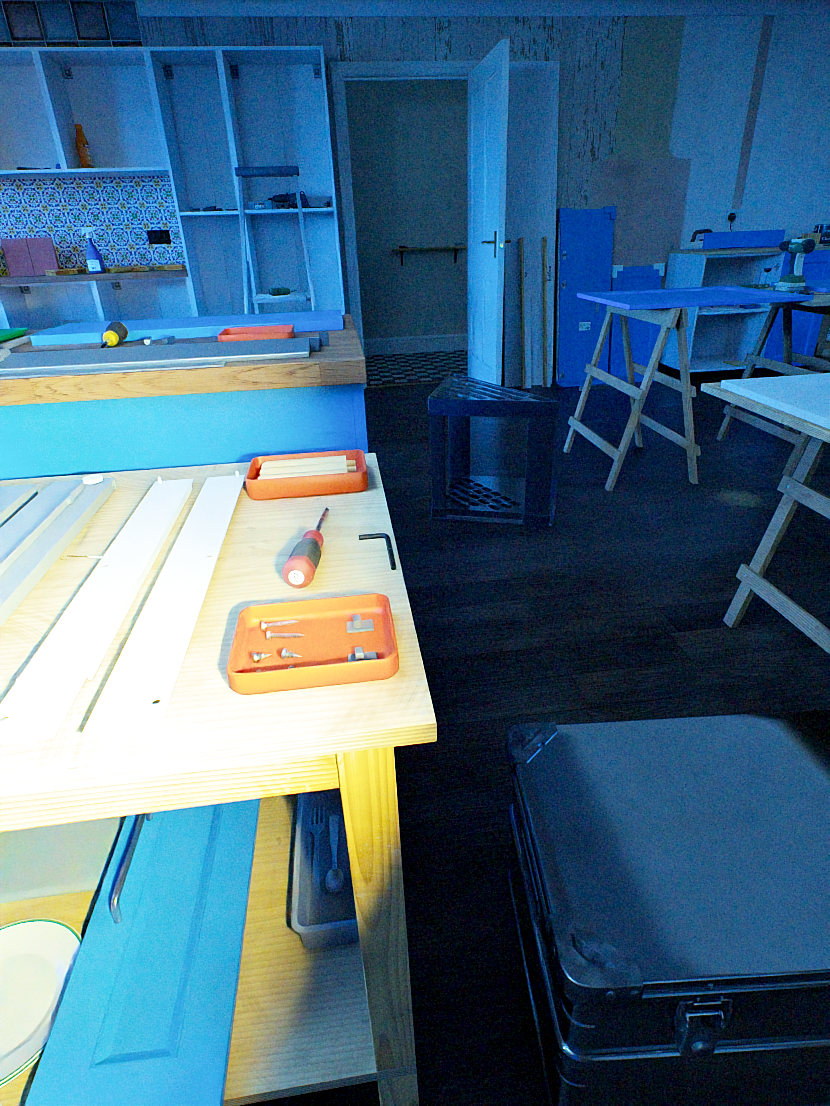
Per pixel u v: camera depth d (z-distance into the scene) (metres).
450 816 1.304
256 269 4.352
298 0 3.816
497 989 1.005
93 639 0.531
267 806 1.023
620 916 0.751
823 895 0.766
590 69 4.210
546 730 1.028
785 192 4.719
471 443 3.580
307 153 4.182
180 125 4.024
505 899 1.139
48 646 0.524
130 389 0.941
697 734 1.013
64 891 0.896
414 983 1.017
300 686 0.474
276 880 0.905
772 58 4.324
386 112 5.429
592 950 0.710
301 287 4.537
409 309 6.165
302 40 3.937
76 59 3.692
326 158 4.209
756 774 0.936
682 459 3.217
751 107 4.438
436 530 2.554
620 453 2.775
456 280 6.105
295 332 1.258
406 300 6.125
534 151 4.309
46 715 0.447
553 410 2.321
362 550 0.686
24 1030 0.734
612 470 2.850
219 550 0.675
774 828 0.852
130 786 0.474
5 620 0.579
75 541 0.732
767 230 4.428
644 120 4.384
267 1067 0.702
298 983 0.779
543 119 4.251
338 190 4.323
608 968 0.696
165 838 0.936
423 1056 0.927
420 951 1.062
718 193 4.659
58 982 0.779
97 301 4.092
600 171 4.488
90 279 4.019
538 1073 0.904
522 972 1.027
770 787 0.914
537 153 4.315
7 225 4.152
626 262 4.787
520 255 4.473
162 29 3.825
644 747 0.991
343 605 0.560
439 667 1.751
